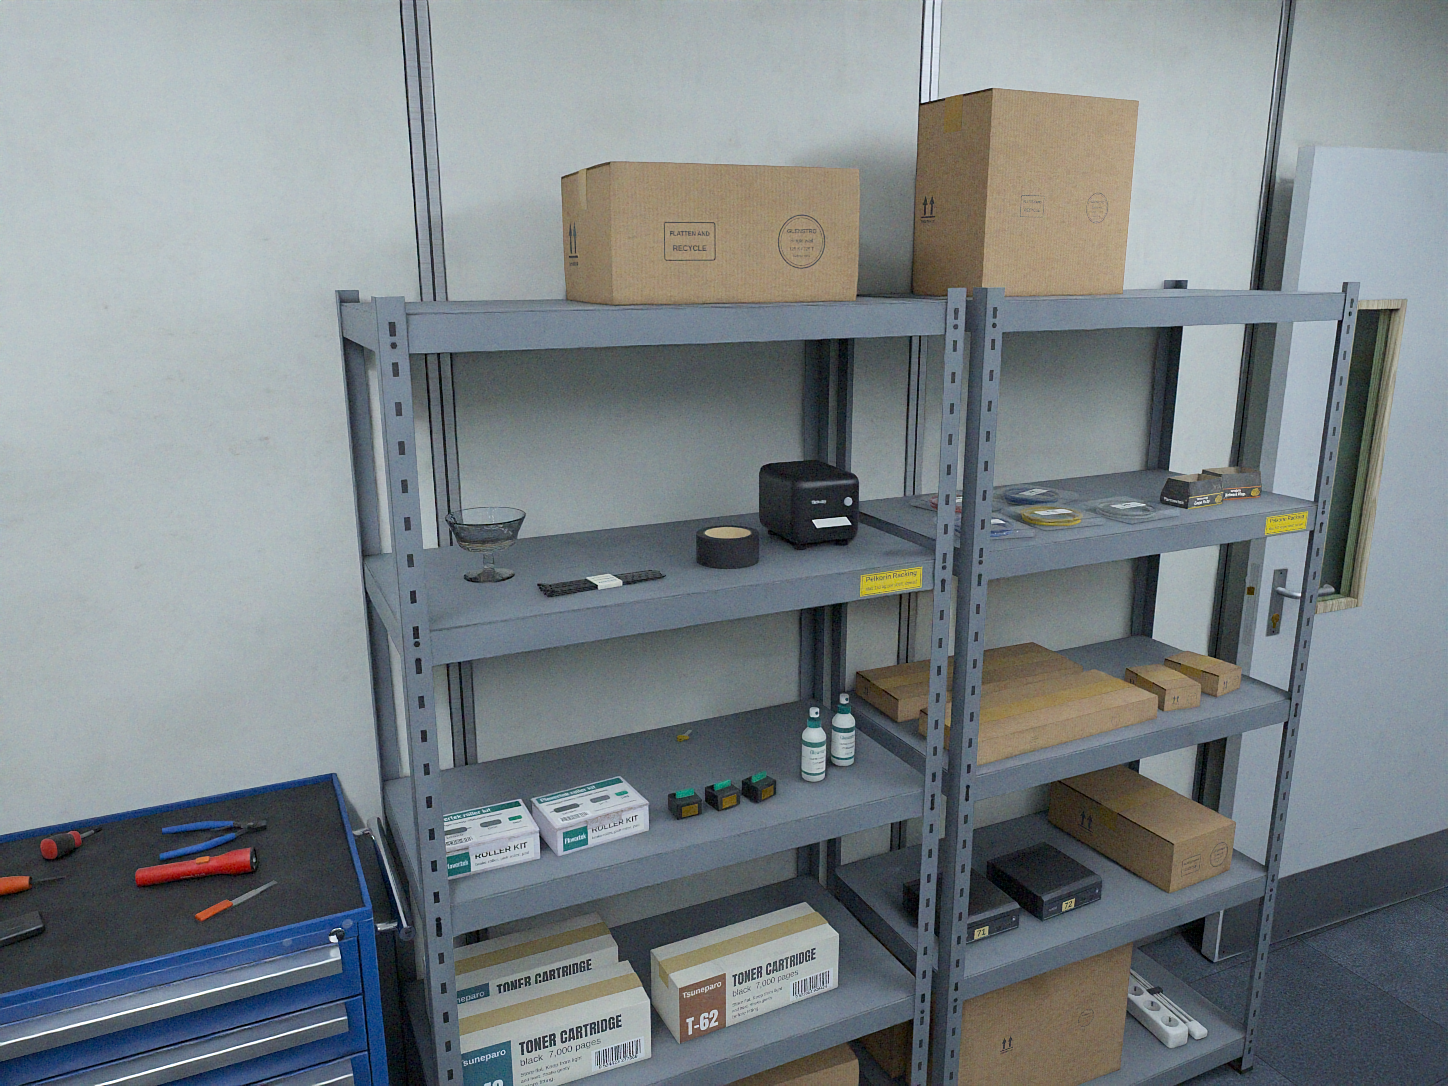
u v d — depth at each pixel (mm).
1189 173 2440
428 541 1887
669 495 2066
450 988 1580
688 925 2209
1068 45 2226
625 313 1469
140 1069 1383
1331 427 2137
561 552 1840
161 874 1564
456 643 1470
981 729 2015
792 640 2261
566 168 1846
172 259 1627
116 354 1623
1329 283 2494
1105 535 1947
